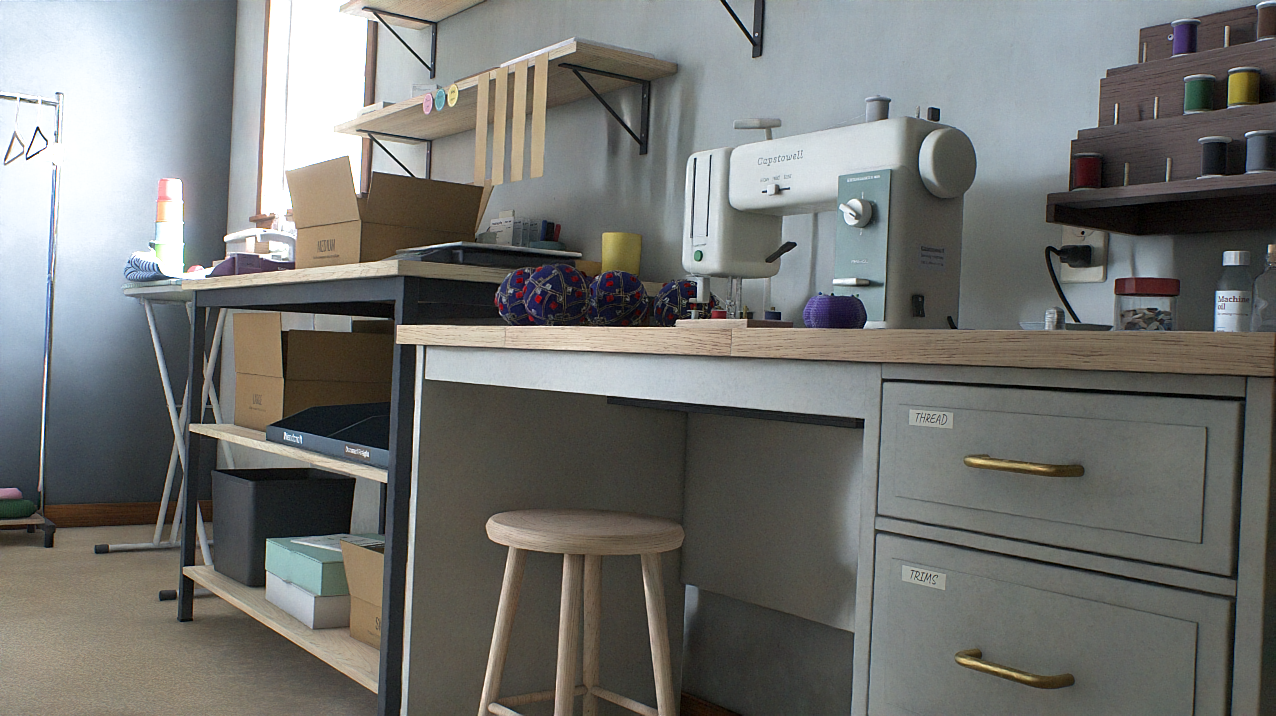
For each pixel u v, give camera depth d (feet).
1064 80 5.473
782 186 5.218
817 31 6.796
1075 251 5.253
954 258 4.838
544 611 6.837
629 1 8.323
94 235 14.655
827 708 6.543
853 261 4.807
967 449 3.435
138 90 14.902
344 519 9.671
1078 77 5.414
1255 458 2.780
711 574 7.152
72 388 14.558
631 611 7.189
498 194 9.737
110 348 14.796
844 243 4.851
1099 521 3.086
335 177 7.998
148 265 11.534
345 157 7.818
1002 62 5.756
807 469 6.525
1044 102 5.556
